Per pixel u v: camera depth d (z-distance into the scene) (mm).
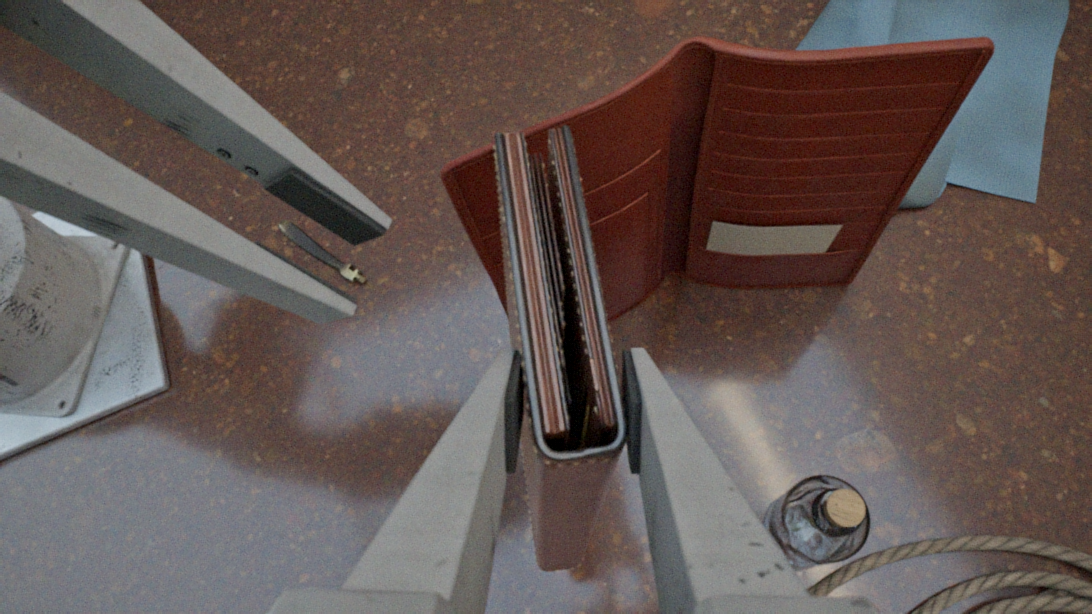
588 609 388
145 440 457
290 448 443
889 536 383
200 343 479
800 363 425
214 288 494
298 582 411
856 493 299
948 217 450
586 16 547
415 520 103
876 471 397
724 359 432
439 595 80
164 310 492
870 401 412
